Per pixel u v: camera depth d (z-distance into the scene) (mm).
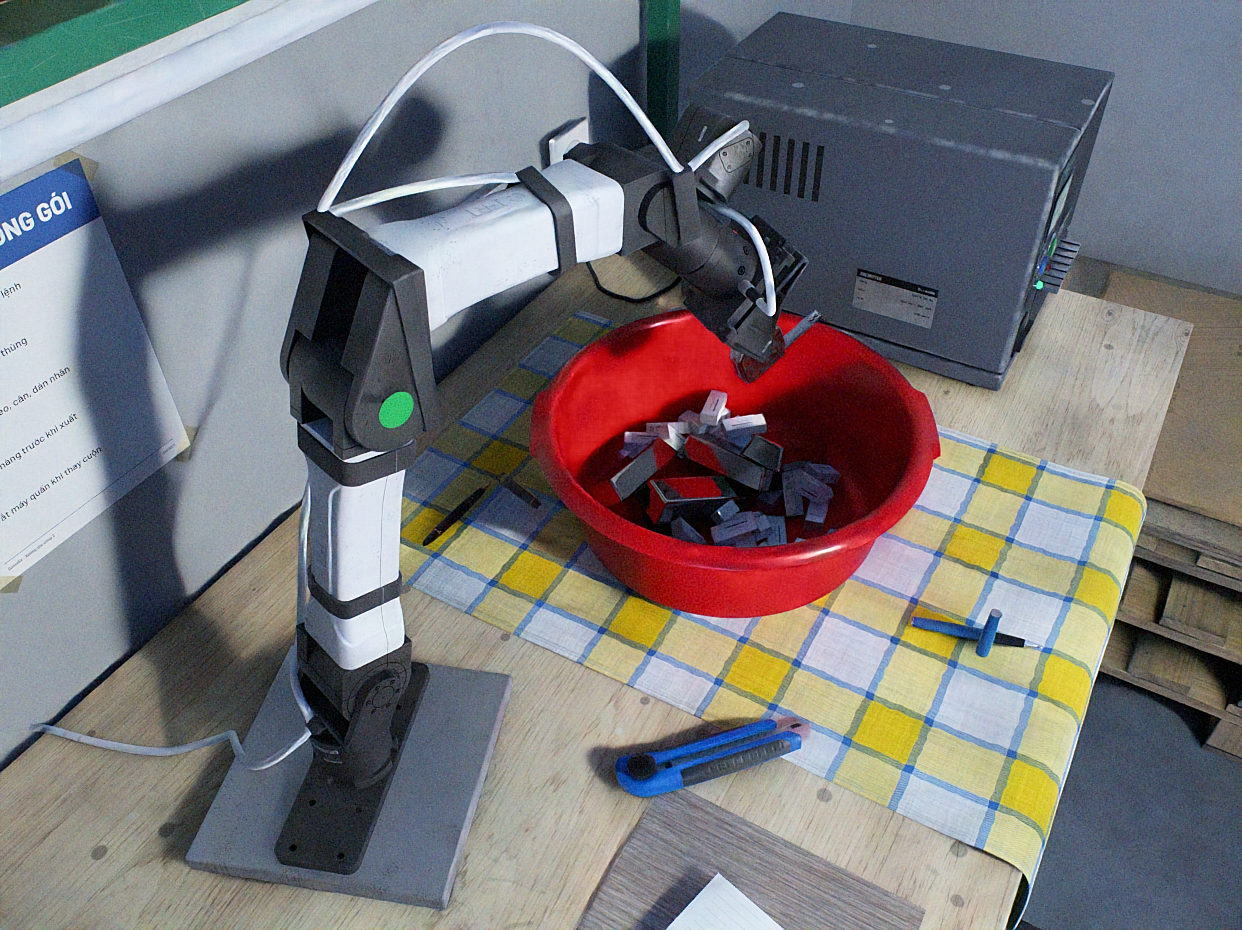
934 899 832
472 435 1251
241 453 1083
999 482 1179
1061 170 1092
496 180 724
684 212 788
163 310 937
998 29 2136
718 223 867
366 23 1038
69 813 898
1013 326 1219
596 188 740
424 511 1158
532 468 1207
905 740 937
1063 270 1317
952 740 936
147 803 904
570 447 1117
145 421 960
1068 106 1184
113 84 594
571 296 1467
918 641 1017
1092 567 1078
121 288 891
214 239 961
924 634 1024
